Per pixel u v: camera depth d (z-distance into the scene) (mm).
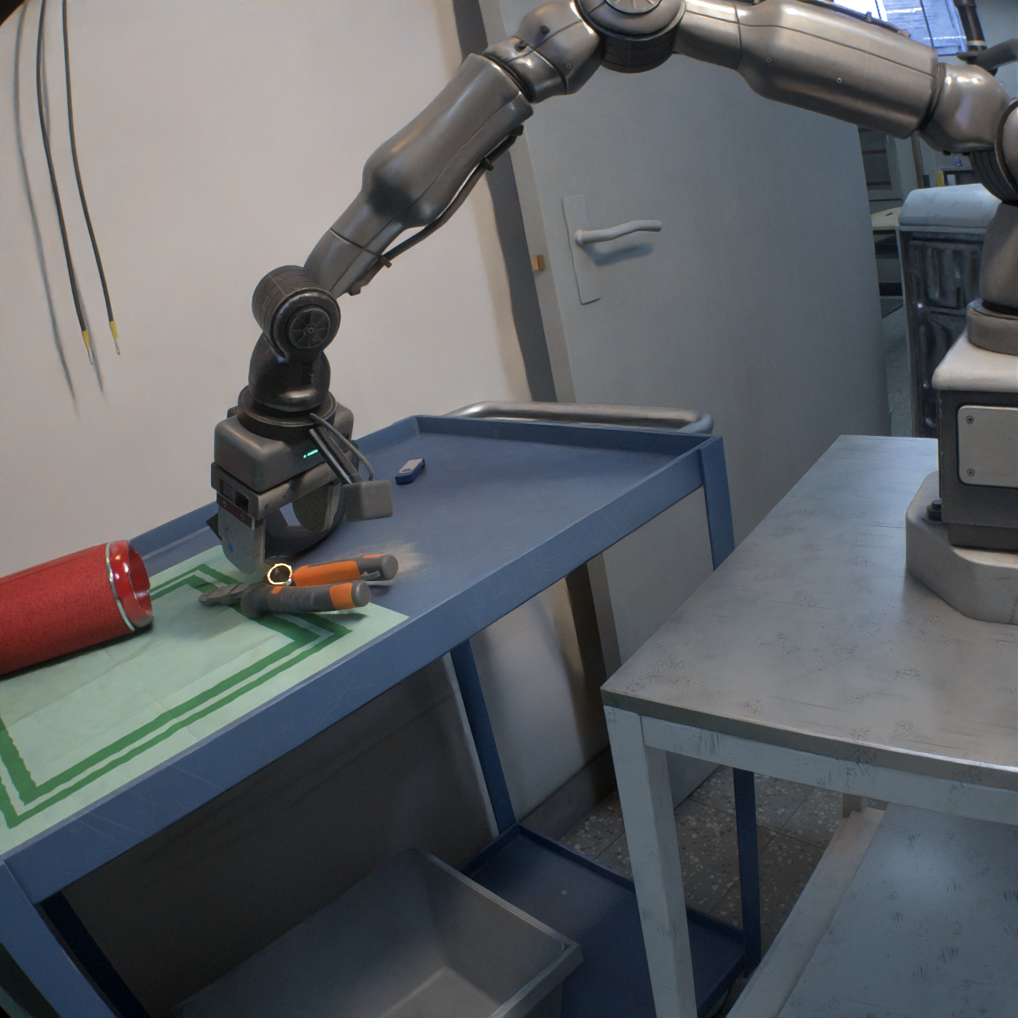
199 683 556
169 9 816
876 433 1882
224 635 623
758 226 1444
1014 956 684
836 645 556
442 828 1300
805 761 489
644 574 1339
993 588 523
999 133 459
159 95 838
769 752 504
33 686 597
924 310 2106
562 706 1470
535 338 1316
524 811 1434
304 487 588
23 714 552
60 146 766
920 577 606
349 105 1023
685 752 549
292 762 1089
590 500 741
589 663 1508
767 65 476
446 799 1299
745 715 508
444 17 1104
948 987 686
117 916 911
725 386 1427
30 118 729
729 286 1401
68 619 606
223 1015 849
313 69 975
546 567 617
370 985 993
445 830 1305
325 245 510
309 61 969
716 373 1404
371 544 747
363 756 1174
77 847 385
